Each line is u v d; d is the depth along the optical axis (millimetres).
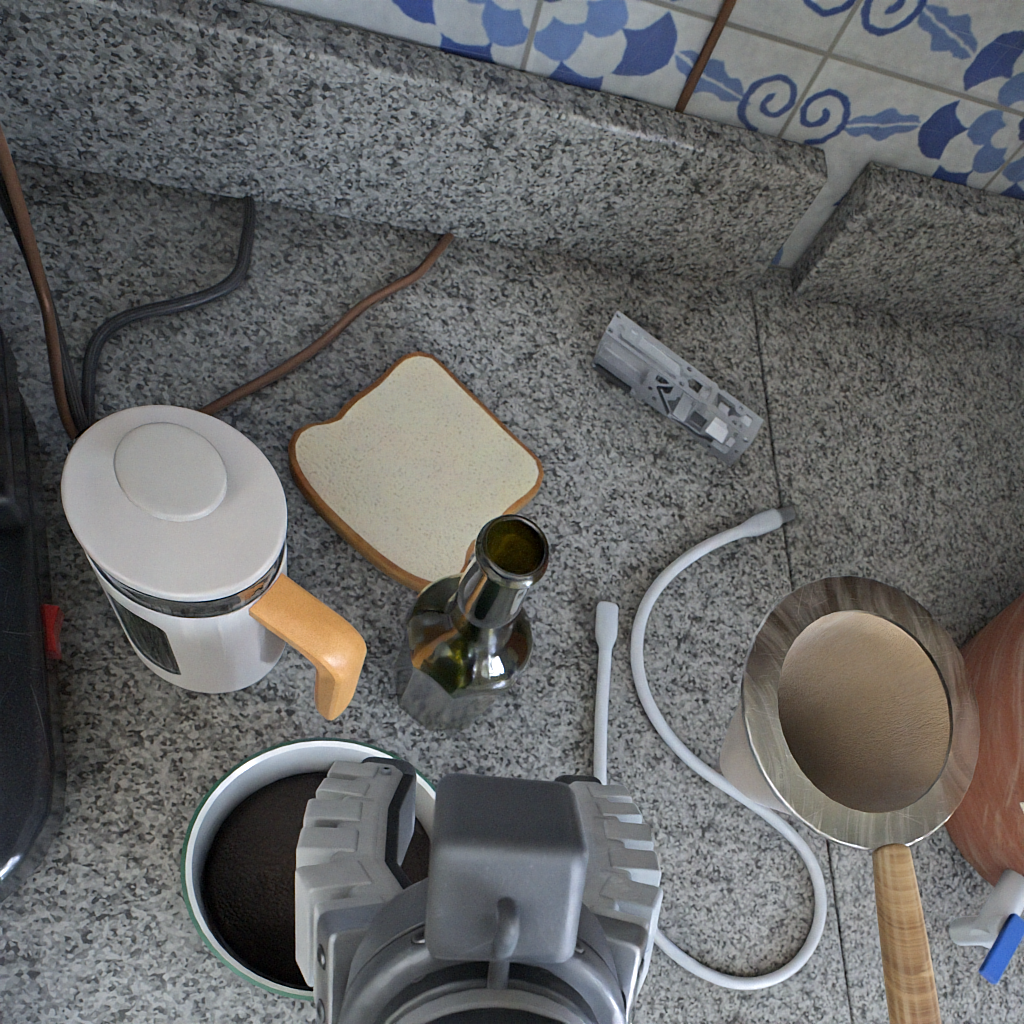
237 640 399
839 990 600
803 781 329
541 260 572
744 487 614
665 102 502
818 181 543
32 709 406
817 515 635
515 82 467
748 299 631
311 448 492
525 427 556
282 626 376
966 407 700
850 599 346
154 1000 447
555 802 149
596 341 582
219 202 500
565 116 478
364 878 183
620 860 210
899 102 522
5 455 379
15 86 424
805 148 538
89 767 447
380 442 507
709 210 555
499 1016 135
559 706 545
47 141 454
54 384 423
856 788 395
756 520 602
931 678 365
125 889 447
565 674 549
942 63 501
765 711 326
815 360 648
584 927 168
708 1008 562
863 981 608
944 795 353
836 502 642
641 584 575
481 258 557
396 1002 150
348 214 522
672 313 606
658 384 569
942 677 360
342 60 433
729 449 596
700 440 599
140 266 480
